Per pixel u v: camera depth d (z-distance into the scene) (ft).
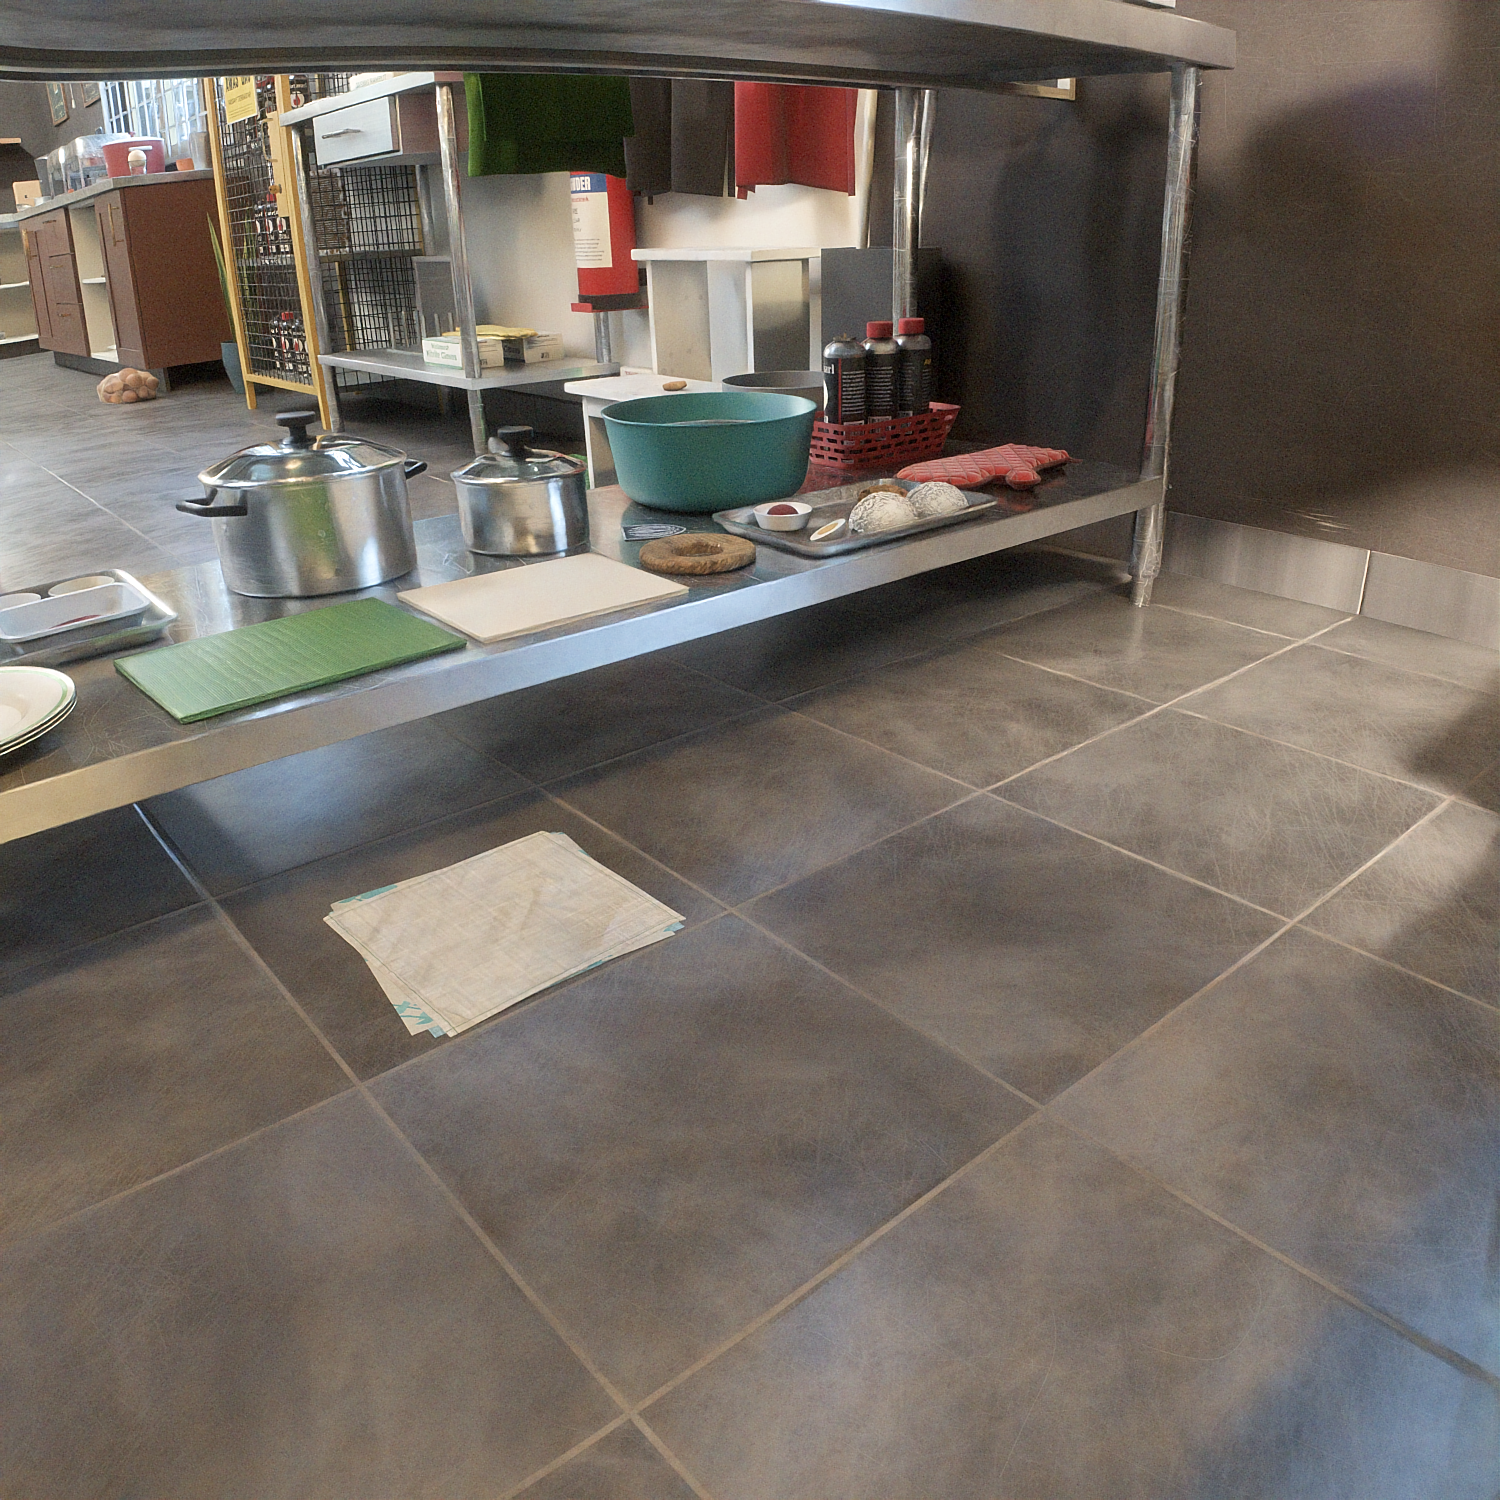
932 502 4.848
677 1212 2.392
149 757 2.954
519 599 3.977
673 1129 2.609
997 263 6.748
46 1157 2.530
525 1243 2.326
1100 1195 2.405
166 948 3.305
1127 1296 2.174
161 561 7.222
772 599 4.192
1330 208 5.238
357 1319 2.159
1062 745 4.415
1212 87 5.465
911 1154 2.524
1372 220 5.108
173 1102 2.712
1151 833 3.783
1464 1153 2.455
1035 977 3.091
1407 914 3.315
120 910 3.494
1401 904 3.364
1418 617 5.505
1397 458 5.376
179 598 4.155
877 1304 2.178
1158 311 5.329
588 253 8.849
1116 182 6.029
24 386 17.852
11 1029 2.956
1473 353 4.959
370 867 3.700
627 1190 2.449
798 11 3.962
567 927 3.339
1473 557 5.240
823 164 7.475
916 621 5.791
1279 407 5.743
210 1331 2.121
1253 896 3.427
